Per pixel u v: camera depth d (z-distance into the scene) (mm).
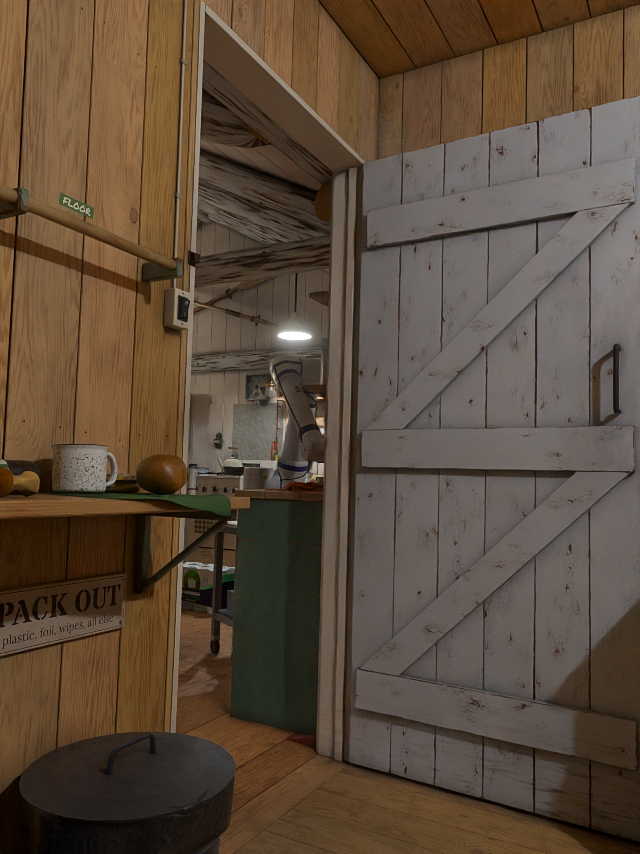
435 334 2131
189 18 1543
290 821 1819
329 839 1734
